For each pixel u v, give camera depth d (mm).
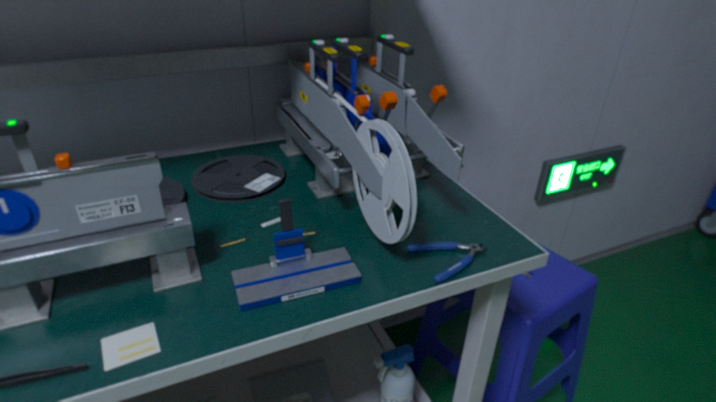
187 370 543
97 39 866
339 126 753
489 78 1282
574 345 1296
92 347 557
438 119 1278
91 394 504
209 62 920
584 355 1506
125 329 582
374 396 1158
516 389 1090
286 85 1056
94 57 849
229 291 645
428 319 1286
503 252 731
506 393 1108
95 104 916
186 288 648
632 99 1571
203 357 548
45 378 516
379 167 652
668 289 1786
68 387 510
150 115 968
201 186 871
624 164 1731
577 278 1141
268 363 1238
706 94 1729
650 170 1821
